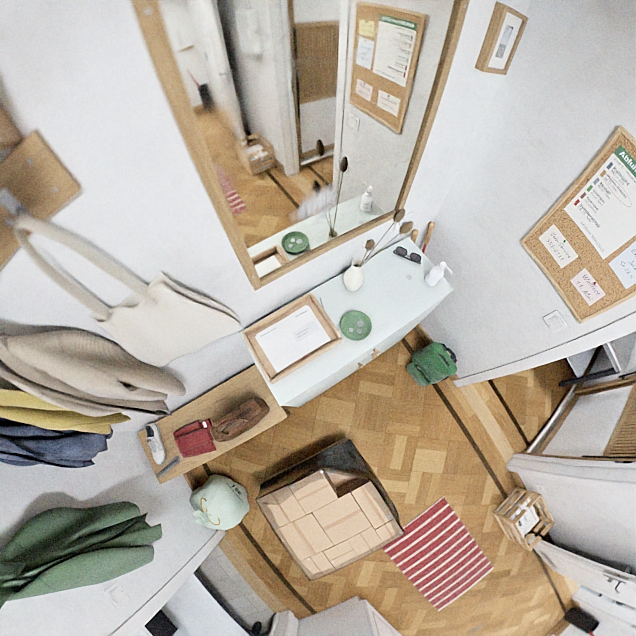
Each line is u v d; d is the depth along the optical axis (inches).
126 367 24.04
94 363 18.94
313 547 40.07
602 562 20.94
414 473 60.73
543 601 33.96
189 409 51.05
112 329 18.52
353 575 49.52
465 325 53.98
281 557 52.04
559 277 26.86
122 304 18.44
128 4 3.92
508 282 37.15
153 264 19.03
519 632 29.14
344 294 40.20
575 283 24.60
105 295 17.80
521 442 61.41
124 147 10.27
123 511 26.01
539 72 13.85
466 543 50.75
